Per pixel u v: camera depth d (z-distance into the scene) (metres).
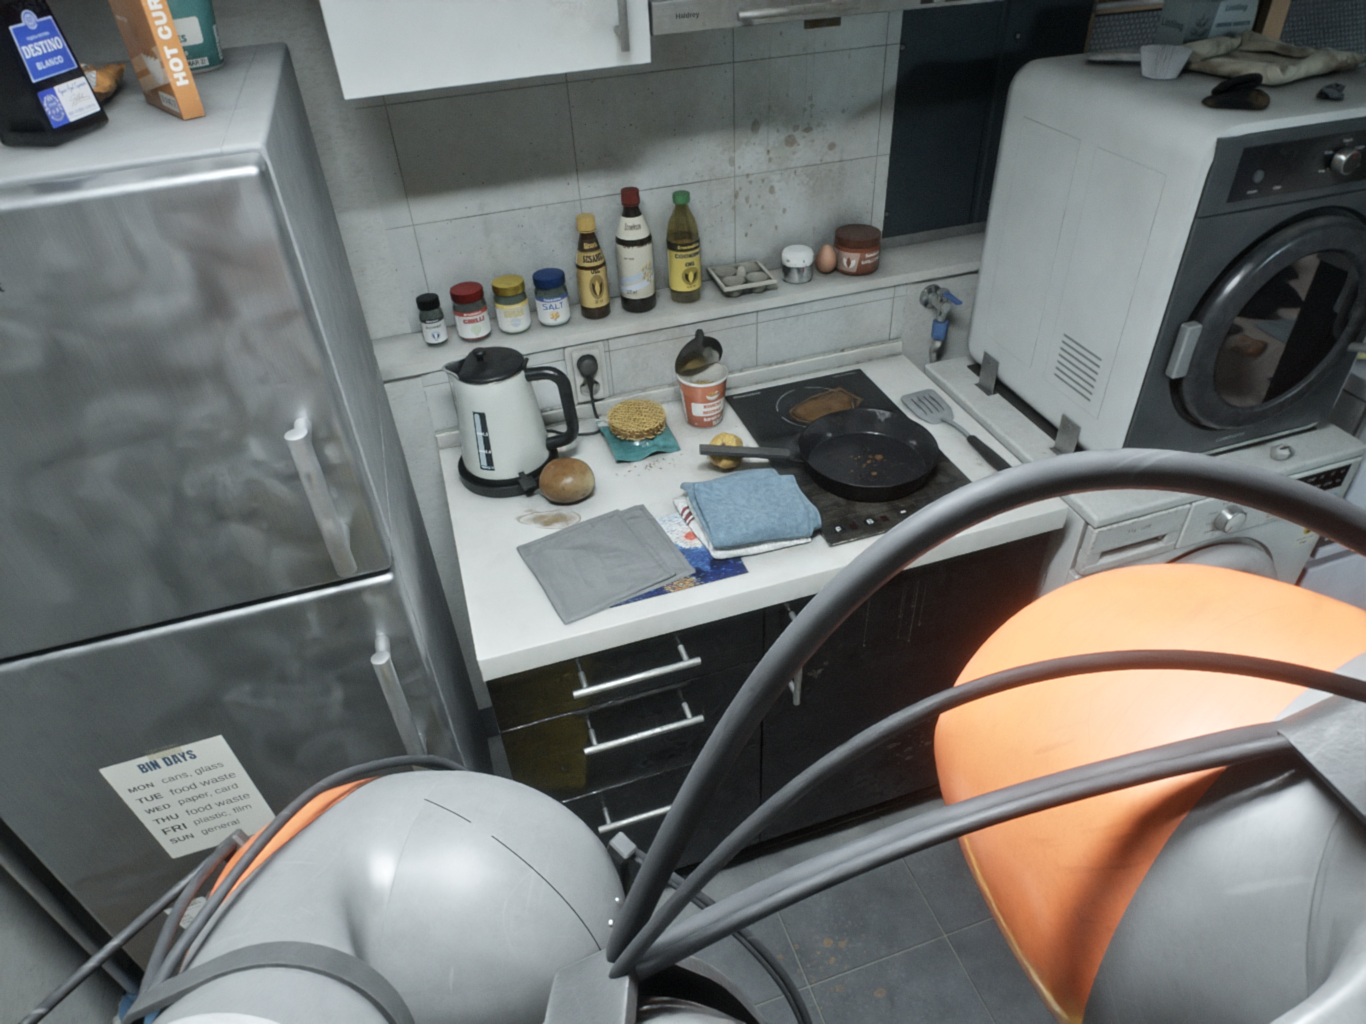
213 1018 0.334
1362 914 0.142
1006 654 0.233
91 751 1.064
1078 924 0.189
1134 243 1.325
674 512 1.489
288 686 1.101
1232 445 1.565
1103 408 1.474
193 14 1.024
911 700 1.684
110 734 1.058
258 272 0.805
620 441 1.632
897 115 1.708
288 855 0.470
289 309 0.833
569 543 1.430
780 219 1.754
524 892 0.483
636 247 1.597
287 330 0.844
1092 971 0.186
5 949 1.328
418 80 1.135
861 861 0.179
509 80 1.454
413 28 1.099
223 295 0.807
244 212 0.772
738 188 1.689
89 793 1.101
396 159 1.471
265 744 1.145
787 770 1.692
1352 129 1.219
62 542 0.897
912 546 0.143
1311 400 1.554
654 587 1.340
